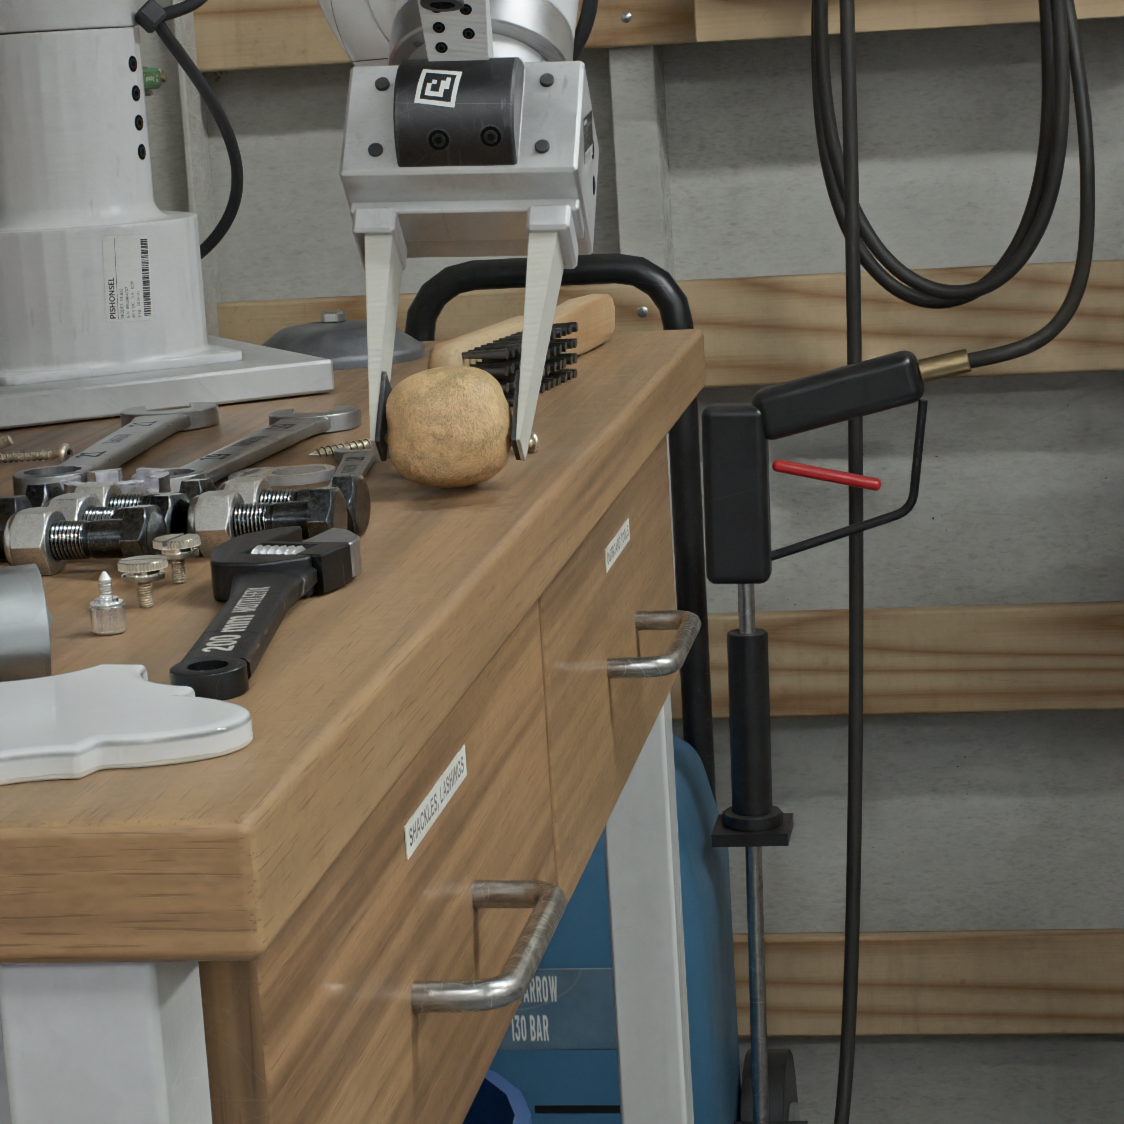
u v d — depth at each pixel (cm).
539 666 118.9
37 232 145.7
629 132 254.4
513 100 114.8
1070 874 268.0
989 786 267.6
